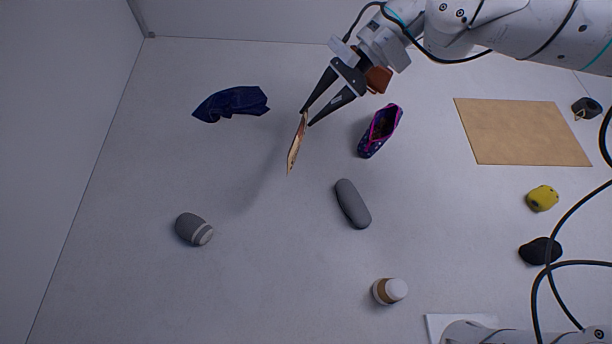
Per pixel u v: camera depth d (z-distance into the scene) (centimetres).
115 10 90.4
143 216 75.7
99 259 69.7
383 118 94.4
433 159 91.5
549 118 103.7
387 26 54.0
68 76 71.2
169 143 87.3
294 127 93.8
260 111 95.6
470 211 83.4
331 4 100.9
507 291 73.0
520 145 96.5
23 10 58.6
